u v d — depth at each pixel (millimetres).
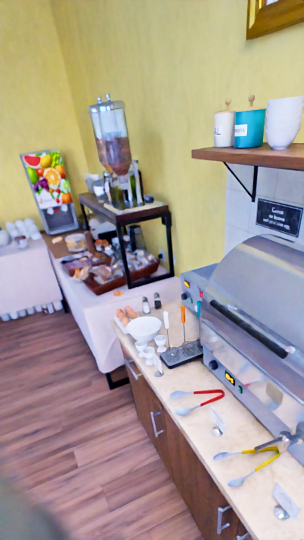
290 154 818
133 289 2109
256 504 767
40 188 3041
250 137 1005
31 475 1946
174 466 1505
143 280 2133
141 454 1985
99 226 2806
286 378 725
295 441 774
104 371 2289
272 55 983
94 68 2283
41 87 2904
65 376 2680
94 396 2449
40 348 3061
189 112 1465
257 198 1258
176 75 1454
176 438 1245
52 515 117
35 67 2813
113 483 1846
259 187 1227
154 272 2206
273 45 968
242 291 840
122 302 2048
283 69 966
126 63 1835
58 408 2384
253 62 1055
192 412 1022
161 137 1777
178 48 1373
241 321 764
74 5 2202
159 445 1690
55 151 2925
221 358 984
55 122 3089
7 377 2750
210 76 1259
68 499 1796
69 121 3131
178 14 1297
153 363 1240
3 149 3040
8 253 3013
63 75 2920
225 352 944
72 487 1853
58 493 1831
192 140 1522
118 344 2233
